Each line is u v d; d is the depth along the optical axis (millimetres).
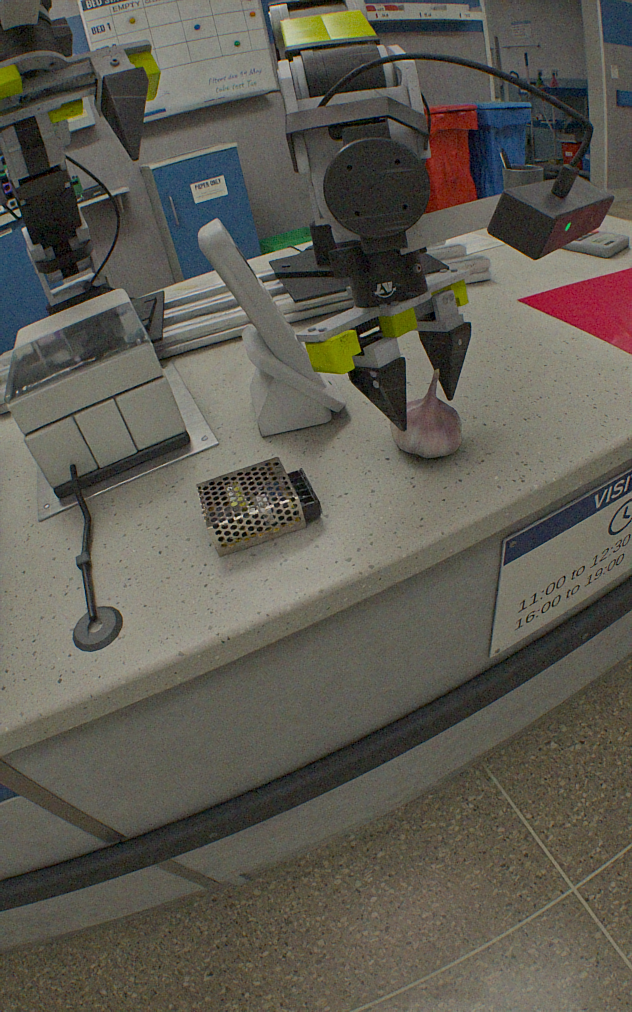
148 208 2607
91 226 2534
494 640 533
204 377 598
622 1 2634
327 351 330
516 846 777
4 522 463
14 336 2241
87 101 2057
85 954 713
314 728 489
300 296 637
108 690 314
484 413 455
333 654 426
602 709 928
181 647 327
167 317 693
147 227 2668
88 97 2113
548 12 3669
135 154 263
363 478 418
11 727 299
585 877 704
